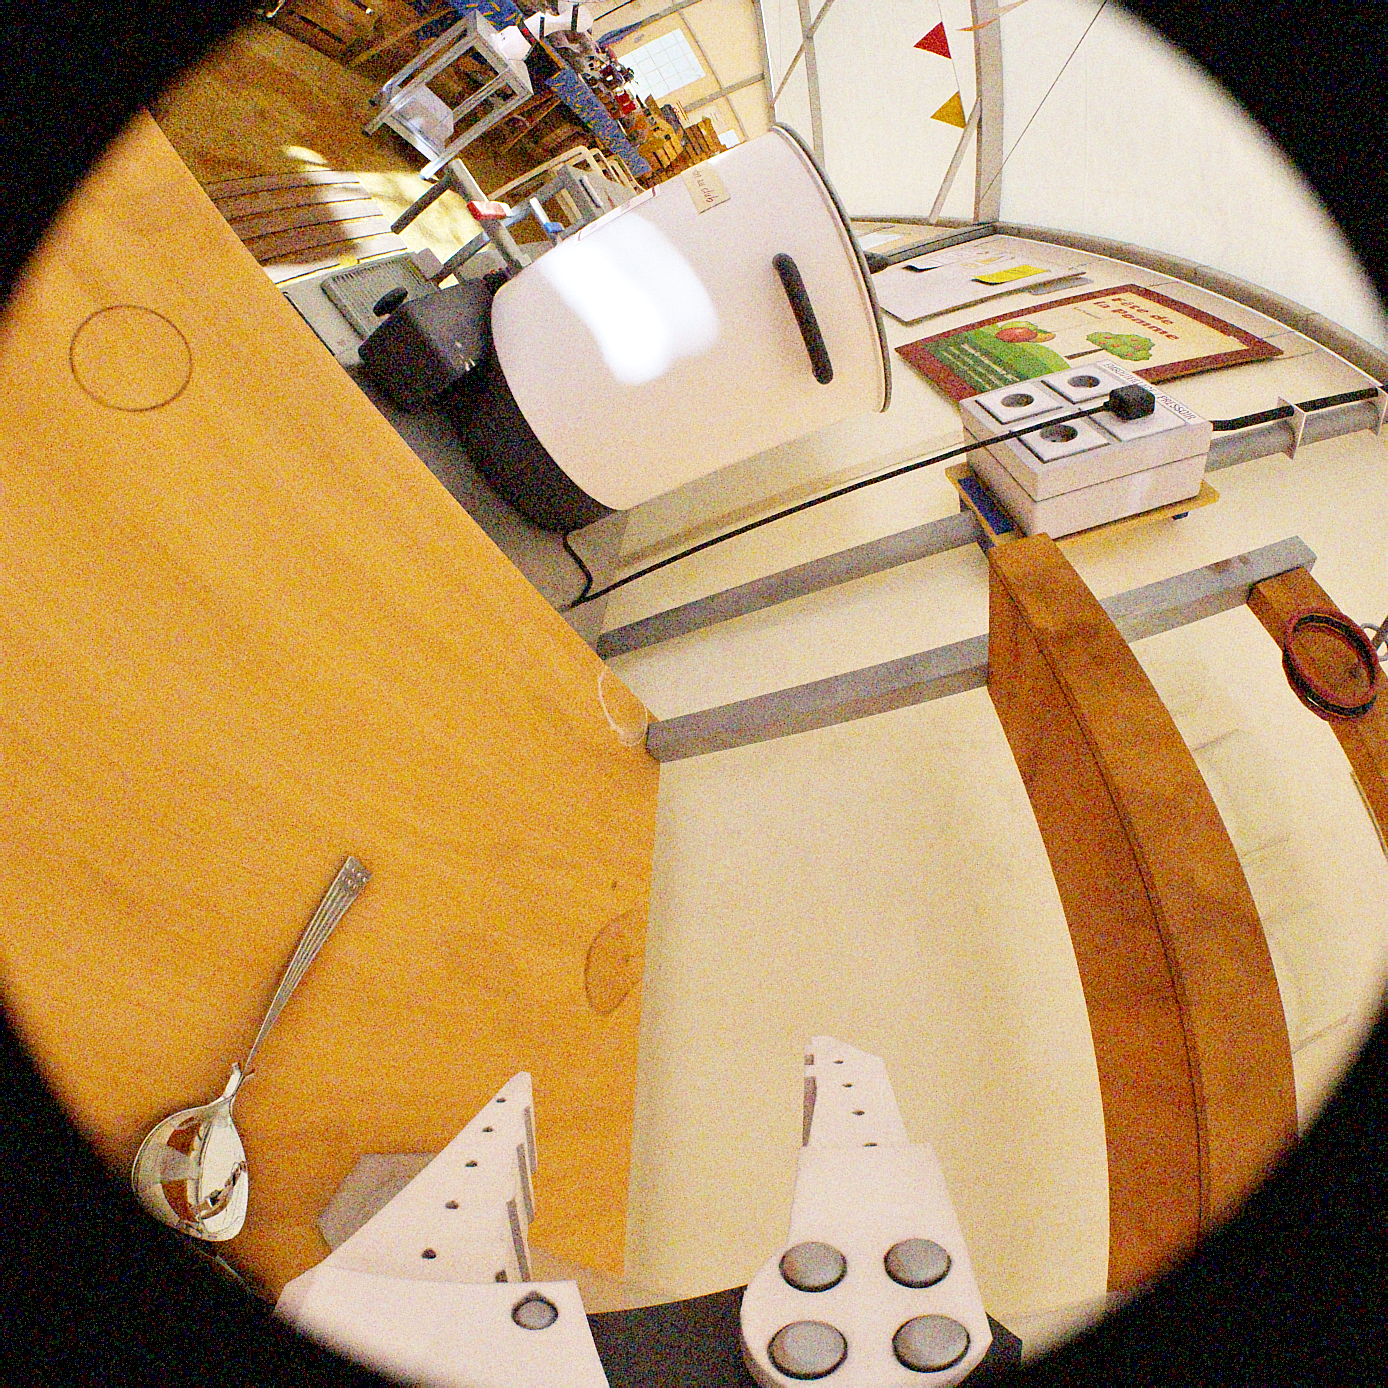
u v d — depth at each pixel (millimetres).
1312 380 371
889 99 1858
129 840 84
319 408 182
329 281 606
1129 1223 74
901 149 2016
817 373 354
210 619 126
